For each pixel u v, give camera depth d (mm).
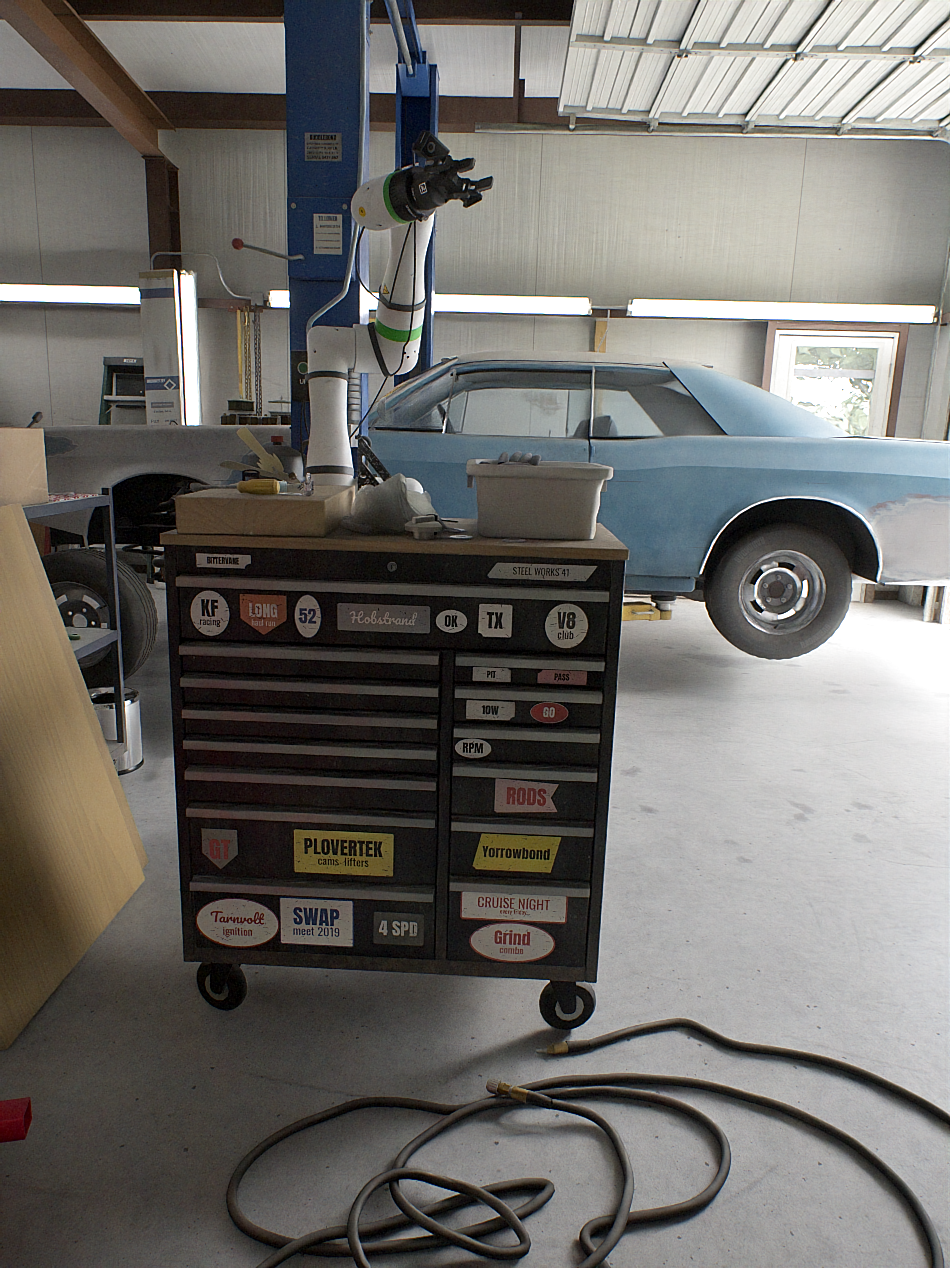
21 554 2167
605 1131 1561
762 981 2023
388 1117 1589
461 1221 1383
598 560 1547
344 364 2273
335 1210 1396
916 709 4163
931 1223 1386
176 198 6671
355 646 1705
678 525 3938
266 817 1657
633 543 3974
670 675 4638
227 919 1733
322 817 1653
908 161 6427
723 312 6408
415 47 5306
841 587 4050
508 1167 1488
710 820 2875
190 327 6586
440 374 4003
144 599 3960
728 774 3278
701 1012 1907
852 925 2270
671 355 6800
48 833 2010
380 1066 1716
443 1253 1328
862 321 6489
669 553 3977
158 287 6468
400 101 5727
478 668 1598
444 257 6712
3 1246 1319
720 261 6635
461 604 1573
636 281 6691
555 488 1613
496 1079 1636
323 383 2246
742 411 3956
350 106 2996
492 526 1637
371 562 1566
